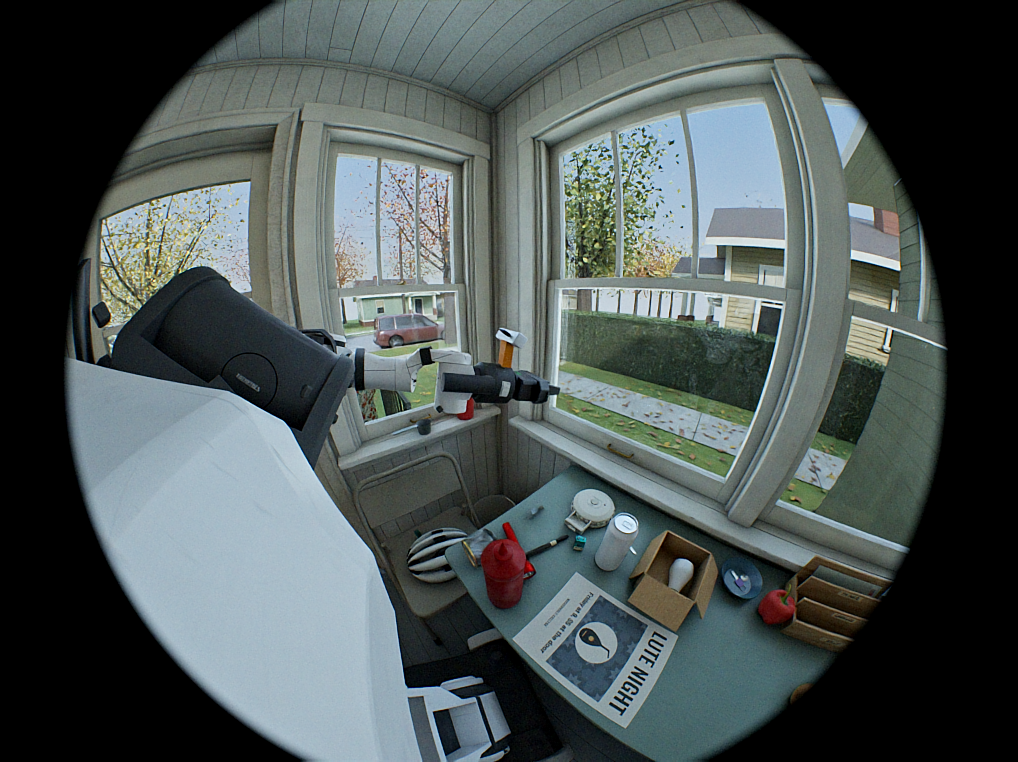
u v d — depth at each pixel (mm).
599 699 153
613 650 238
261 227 455
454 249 907
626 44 247
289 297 507
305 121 337
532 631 298
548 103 526
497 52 378
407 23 210
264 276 513
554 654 250
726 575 307
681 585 310
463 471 1158
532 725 238
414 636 617
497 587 308
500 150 767
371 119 457
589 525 542
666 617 250
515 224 824
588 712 134
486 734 114
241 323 91
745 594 241
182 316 60
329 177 517
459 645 604
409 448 904
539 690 417
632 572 387
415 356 393
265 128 276
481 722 136
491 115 711
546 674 214
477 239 868
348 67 311
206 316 72
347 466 688
